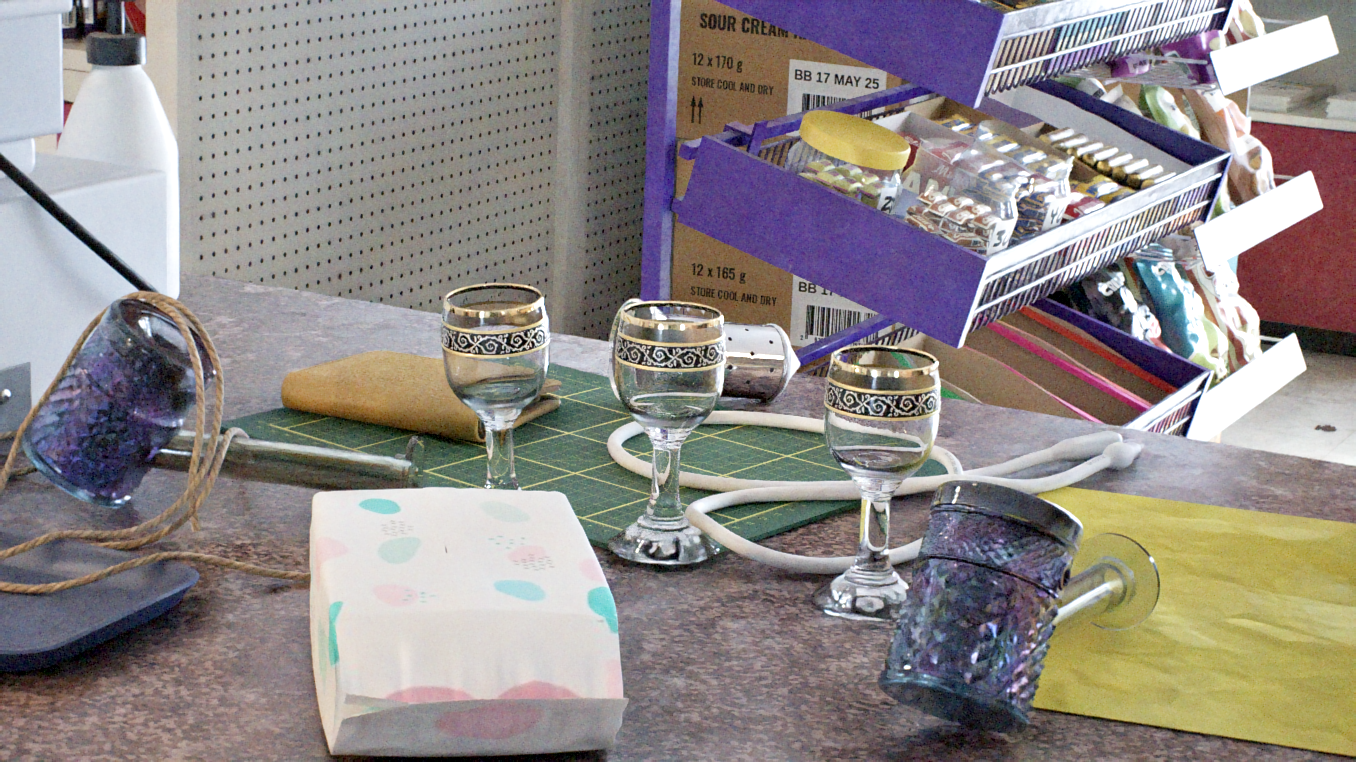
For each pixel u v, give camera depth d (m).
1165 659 1.051
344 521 0.999
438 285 3.884
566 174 4.130
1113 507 1.251
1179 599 1.124
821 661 1.035
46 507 1.187
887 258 2.815
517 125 4.012
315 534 0.988
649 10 4.325
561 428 1.338
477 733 0.900
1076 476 1.282
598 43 4.193
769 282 4.168
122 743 0.928
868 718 0.979
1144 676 1.031
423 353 1.491
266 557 1.132
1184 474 1.314
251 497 1.214
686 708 0.981
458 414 1.299
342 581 0.931
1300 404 5.390
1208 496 1.278
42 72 1.324
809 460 1.300
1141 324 3.812
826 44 2.798
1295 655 1.062
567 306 4.189
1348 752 0.963
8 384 1.285
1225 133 3.999
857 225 2.824
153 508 1.192
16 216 1.274
